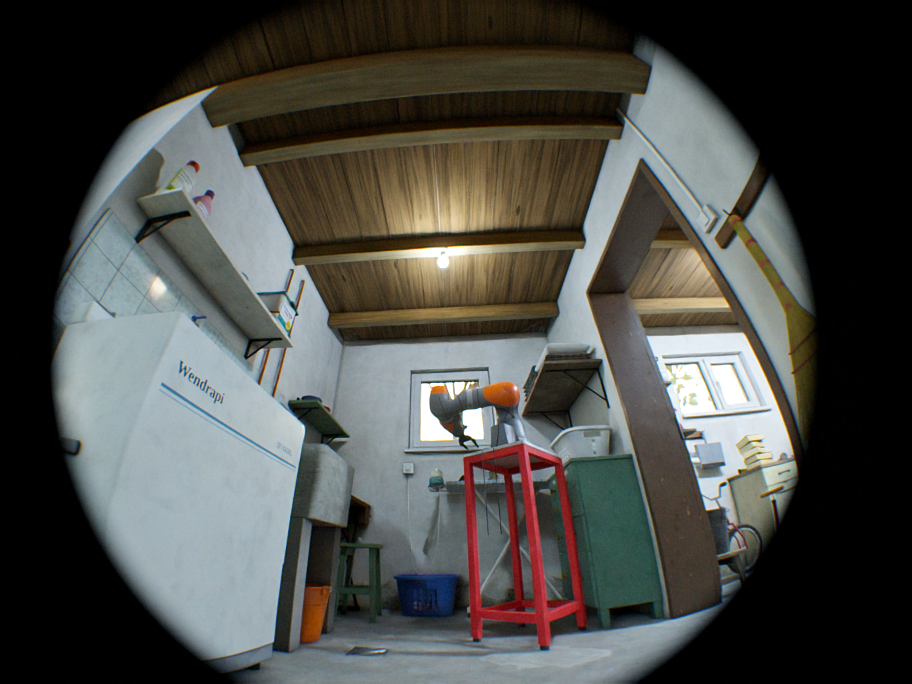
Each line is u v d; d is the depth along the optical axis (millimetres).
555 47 1404
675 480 1649
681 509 1569
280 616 1174
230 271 1446
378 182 2108
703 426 2853
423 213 2310
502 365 3350
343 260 2498
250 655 813
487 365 3362
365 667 1012
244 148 1816
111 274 1008
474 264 2720
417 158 1974
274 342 1937
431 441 3042
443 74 1386
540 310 3071
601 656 993
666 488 1633
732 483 2519
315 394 2825
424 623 1803
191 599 645
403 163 2000
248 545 899
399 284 2906
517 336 3523
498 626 1671
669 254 2596
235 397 906
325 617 1507
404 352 3515
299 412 2490
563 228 2416
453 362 3408
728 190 1015
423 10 1324
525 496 1496
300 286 2618
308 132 1811
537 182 2107
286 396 2321
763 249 898
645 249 2004
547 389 2552
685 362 3318
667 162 1344
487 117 1767
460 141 1767
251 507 937
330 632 1507
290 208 2247
